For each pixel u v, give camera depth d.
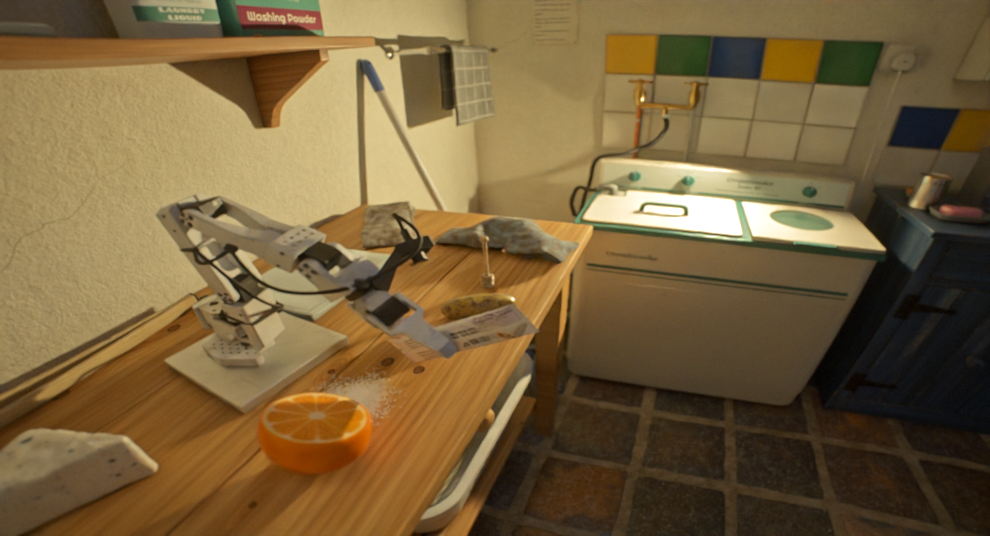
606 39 1.304
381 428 0.440
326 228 0.968
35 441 0.339
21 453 0.327
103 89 0.517
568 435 1.309
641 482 1.129
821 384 1.398
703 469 1.155
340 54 0.921
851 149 1.249
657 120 1.400
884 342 1.129
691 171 1.347
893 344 1.123
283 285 0.712
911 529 0.942
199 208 0.401
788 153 1.316
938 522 0.954
